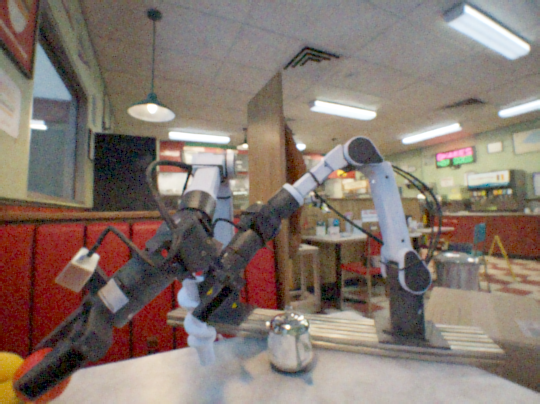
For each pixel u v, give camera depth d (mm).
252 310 684
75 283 255
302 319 488
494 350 447
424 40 2441
